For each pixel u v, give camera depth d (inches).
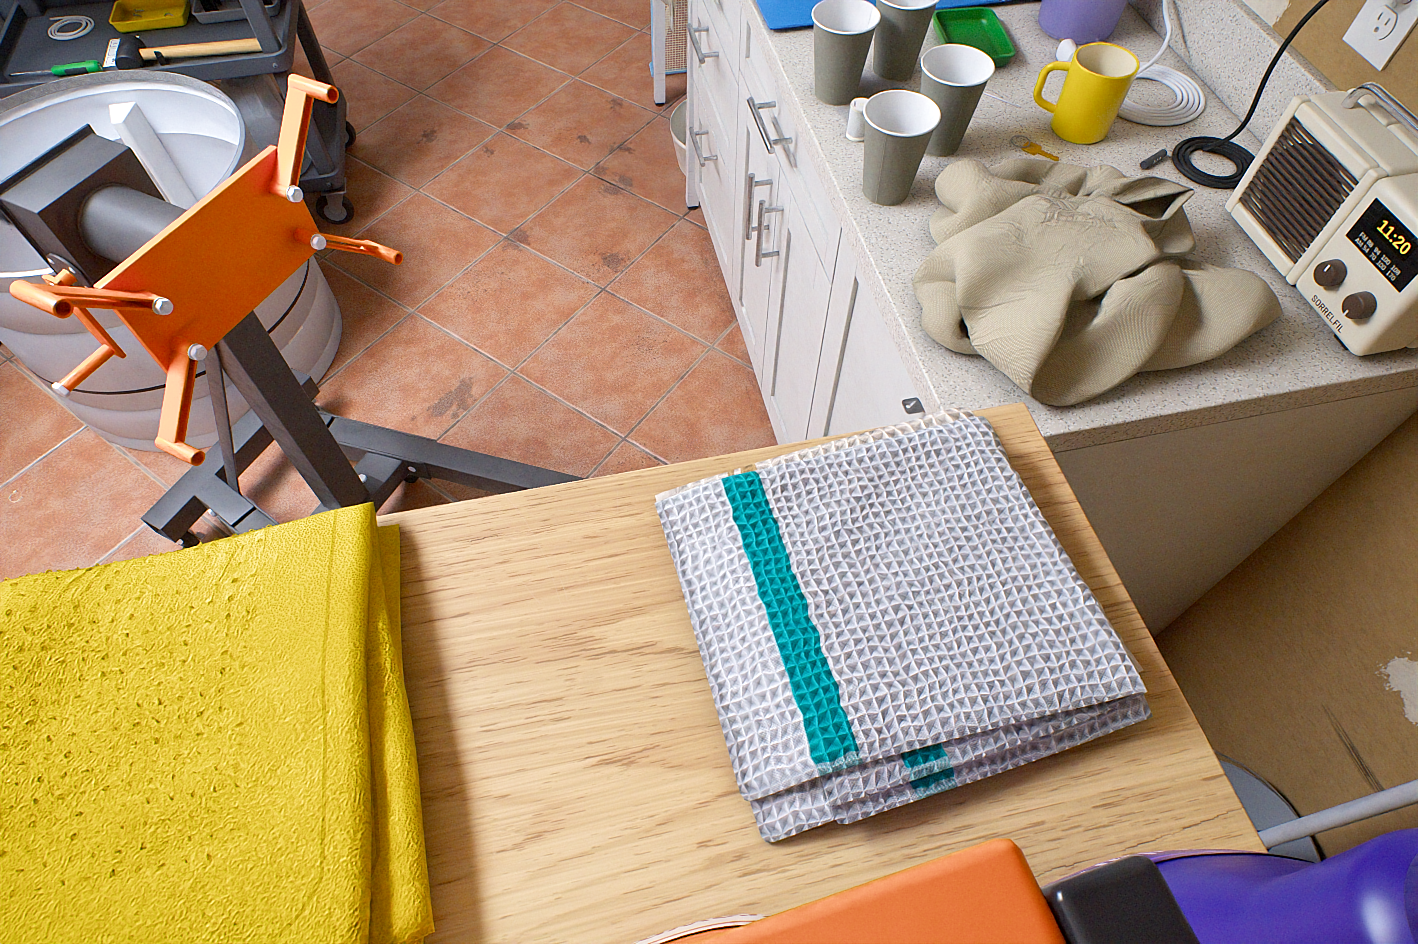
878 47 45.94
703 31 69.69
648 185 97.44
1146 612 55.96
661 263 90.25
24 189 43.46
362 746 12.68
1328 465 41.88
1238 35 43.91
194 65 75.98
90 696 13.23
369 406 79.69
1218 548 48.56
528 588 15.09
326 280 89.09
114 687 13.30
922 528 14.72
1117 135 44.21
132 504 73.79
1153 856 8.76
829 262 48.64
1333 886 6.12
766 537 14.63
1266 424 36.70
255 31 75.21
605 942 12.00
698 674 14.19
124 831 12.10
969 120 41.82
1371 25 37.40
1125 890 3.47
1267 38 42.23
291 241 47.31
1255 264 38.80
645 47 113.42
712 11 67.05
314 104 96.86
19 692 13.13
